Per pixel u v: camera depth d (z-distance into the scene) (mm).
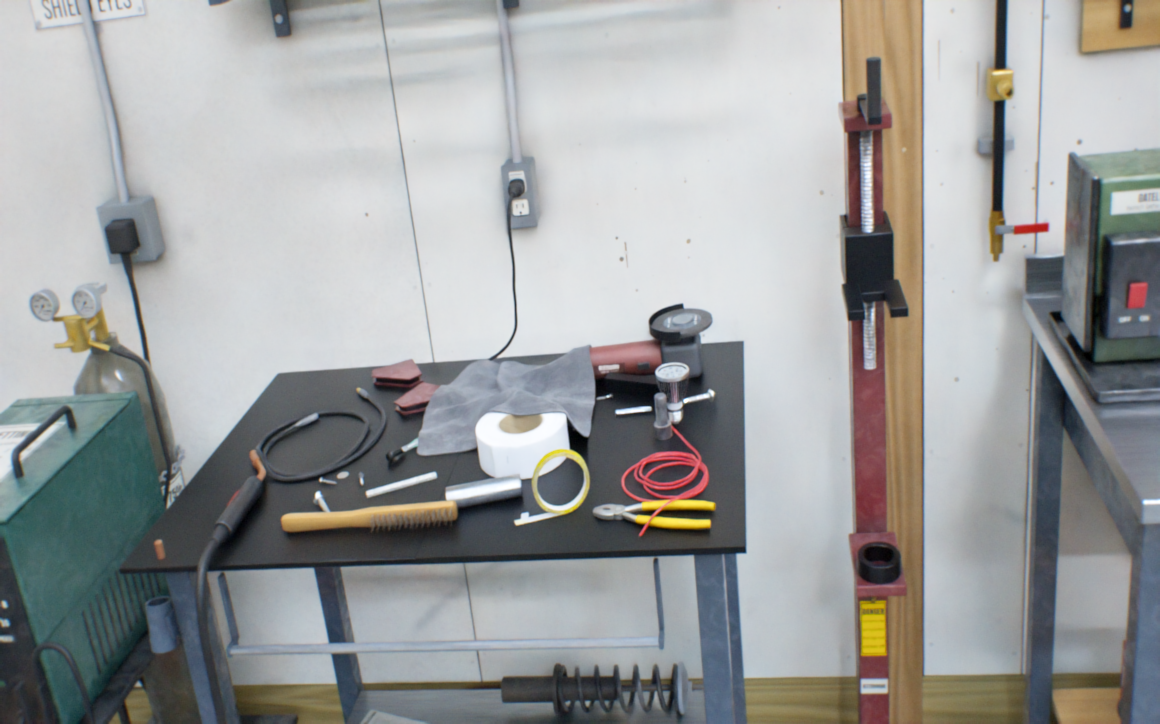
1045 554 2169
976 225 2091
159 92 2244
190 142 2269
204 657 1704
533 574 2490
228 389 2448
